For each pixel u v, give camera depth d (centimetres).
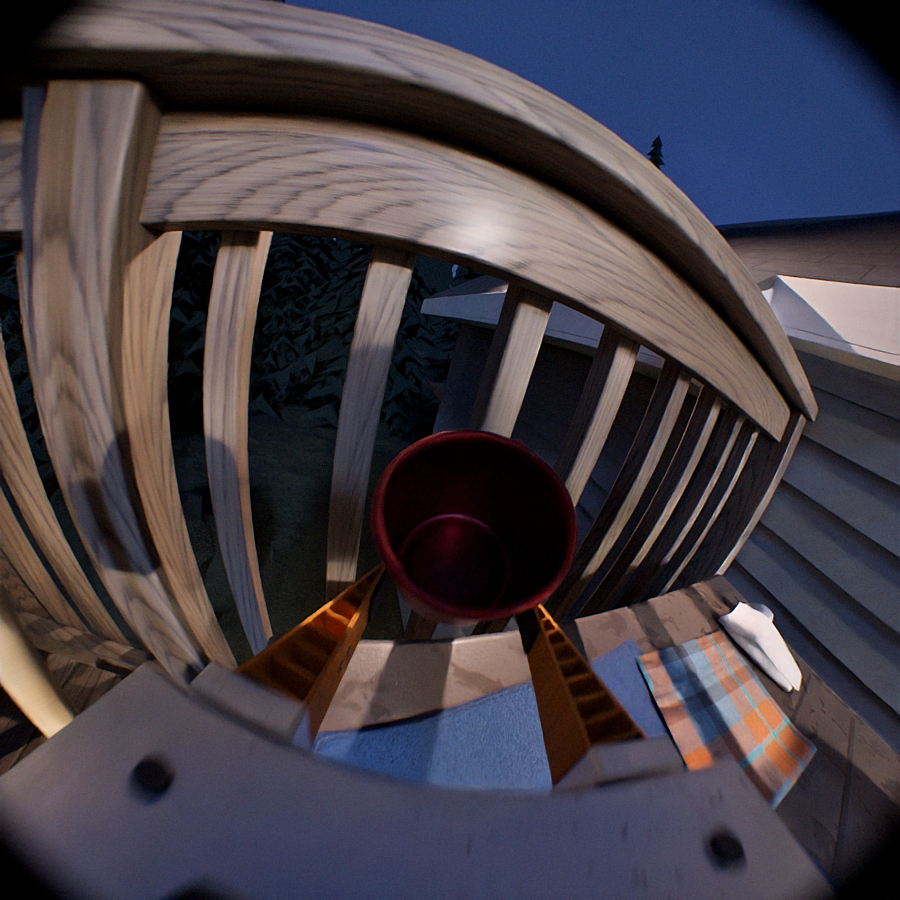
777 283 39.8
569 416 137.8
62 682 24.1
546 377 157.9
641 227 18.0
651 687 20.3
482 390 29.2
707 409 37.2
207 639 30.5
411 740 14.9
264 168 11.8
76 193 6.3
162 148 8.4
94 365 11.6
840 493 32.1
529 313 24.6
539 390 163.9
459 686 19.9
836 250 36.0
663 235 17.3
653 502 46.1
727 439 42.0
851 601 25.5
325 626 9.6
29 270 6.8
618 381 29.9
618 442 108.2
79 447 13.2
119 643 30.5
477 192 15.9
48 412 11.0
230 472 24.4
